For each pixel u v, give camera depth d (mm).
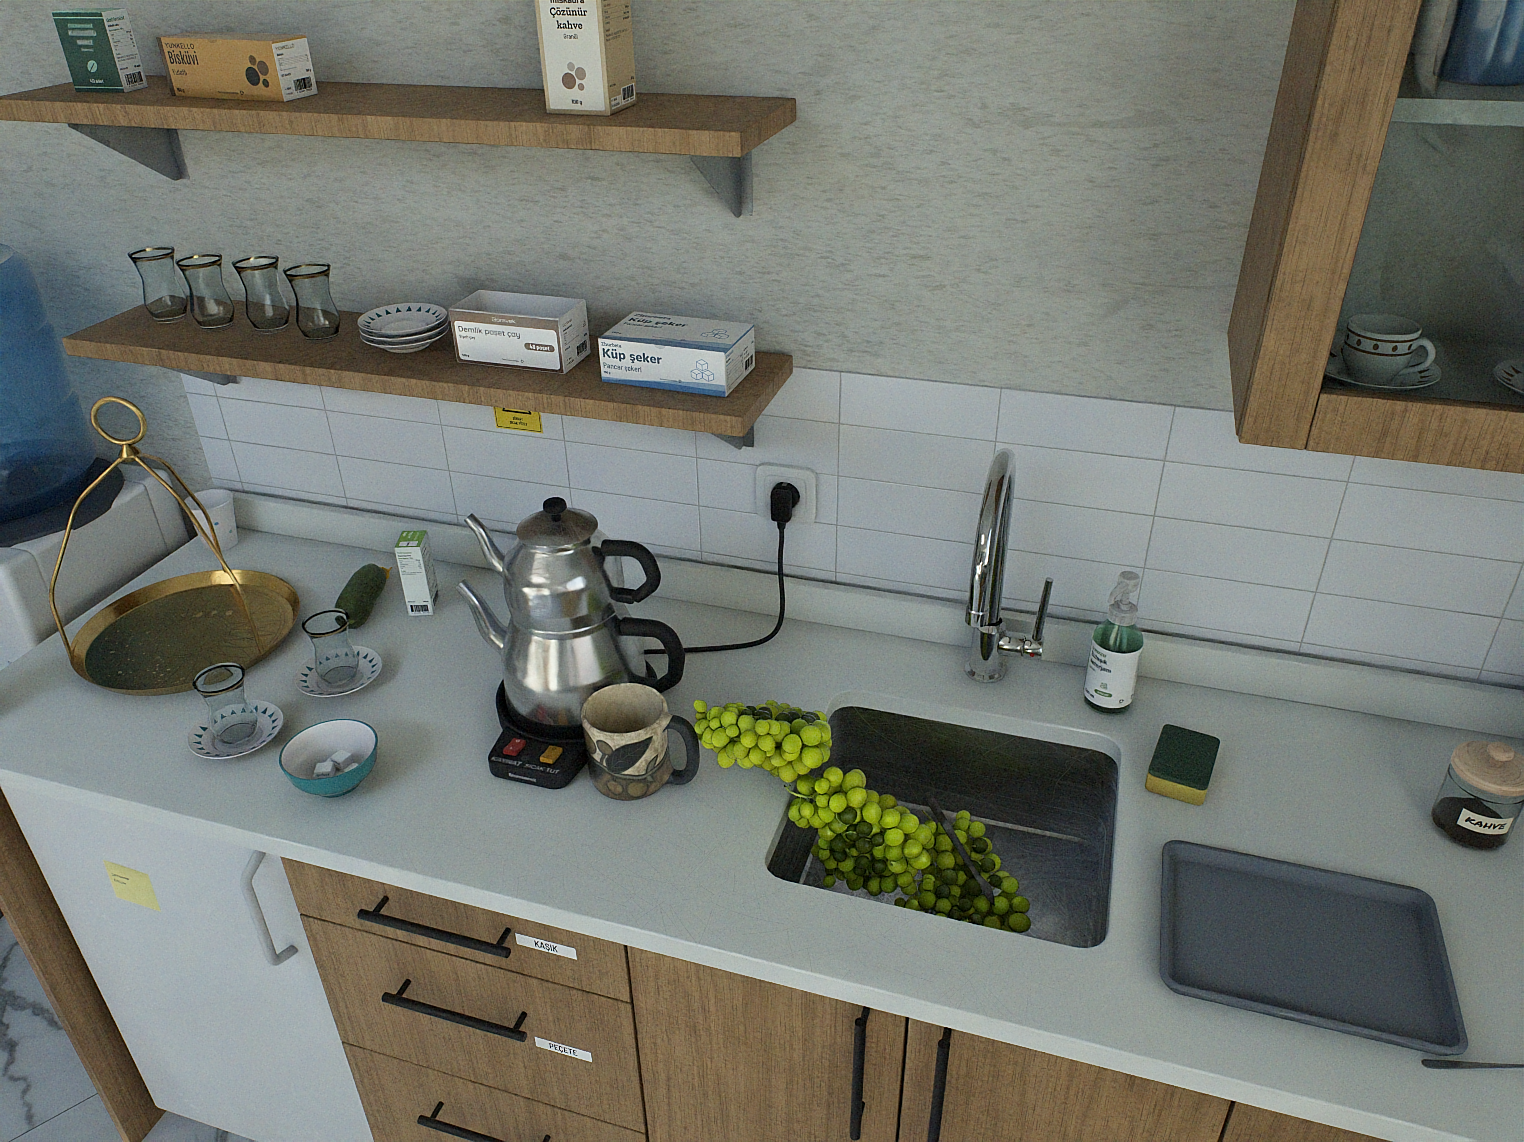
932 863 1370
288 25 1431
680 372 1322
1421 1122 960
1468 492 1268
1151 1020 1049
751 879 1204
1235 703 1441
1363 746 1366
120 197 1650
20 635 1660
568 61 1190
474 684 1504
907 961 1110
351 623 1593
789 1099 1285
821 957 1116
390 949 1384
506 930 1280
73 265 1743
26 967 2237
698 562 1661
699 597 1652
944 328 1367
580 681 1332
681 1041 1293
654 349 1318
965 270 1324
